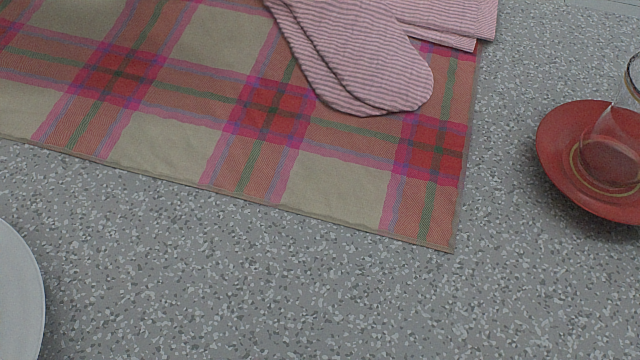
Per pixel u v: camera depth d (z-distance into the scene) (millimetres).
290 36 479
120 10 492
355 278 359
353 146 420
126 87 442
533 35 505
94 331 330
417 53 476
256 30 488
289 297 349
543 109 453
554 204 400
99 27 480
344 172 405
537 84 469
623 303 359
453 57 482
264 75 457
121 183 391
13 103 426
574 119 433
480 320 347
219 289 349
